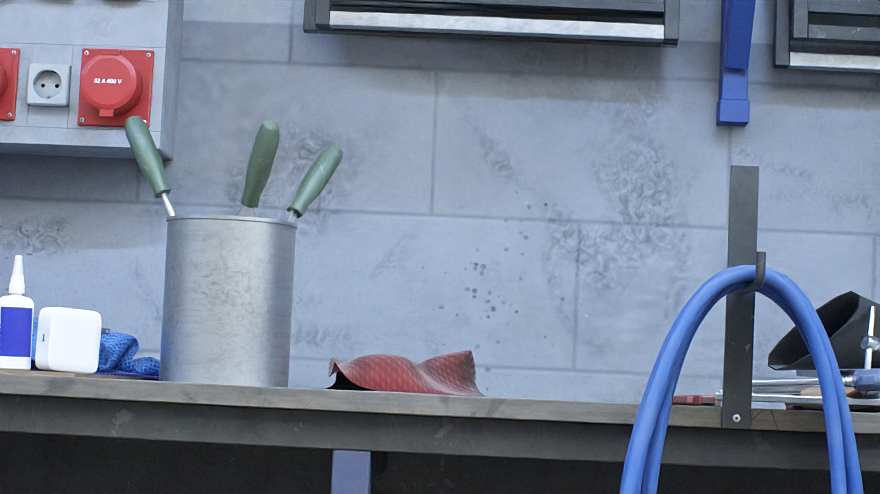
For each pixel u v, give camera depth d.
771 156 2.611
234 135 2.630
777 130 2.614
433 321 2.603
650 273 2.602
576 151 2.618
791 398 2.187
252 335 2.183
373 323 2.605
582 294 2.602
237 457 2.575
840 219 2.602
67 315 2.082
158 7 2.515
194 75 2.638
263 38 2.640
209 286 2.179
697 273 2.600
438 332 2.602
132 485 2.575
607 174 2.614
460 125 2.624
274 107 2.632
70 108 2.507
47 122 2.506
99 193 2.628
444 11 2.638
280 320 2.212
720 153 2.613
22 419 2.035
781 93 2.618
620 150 2.616
